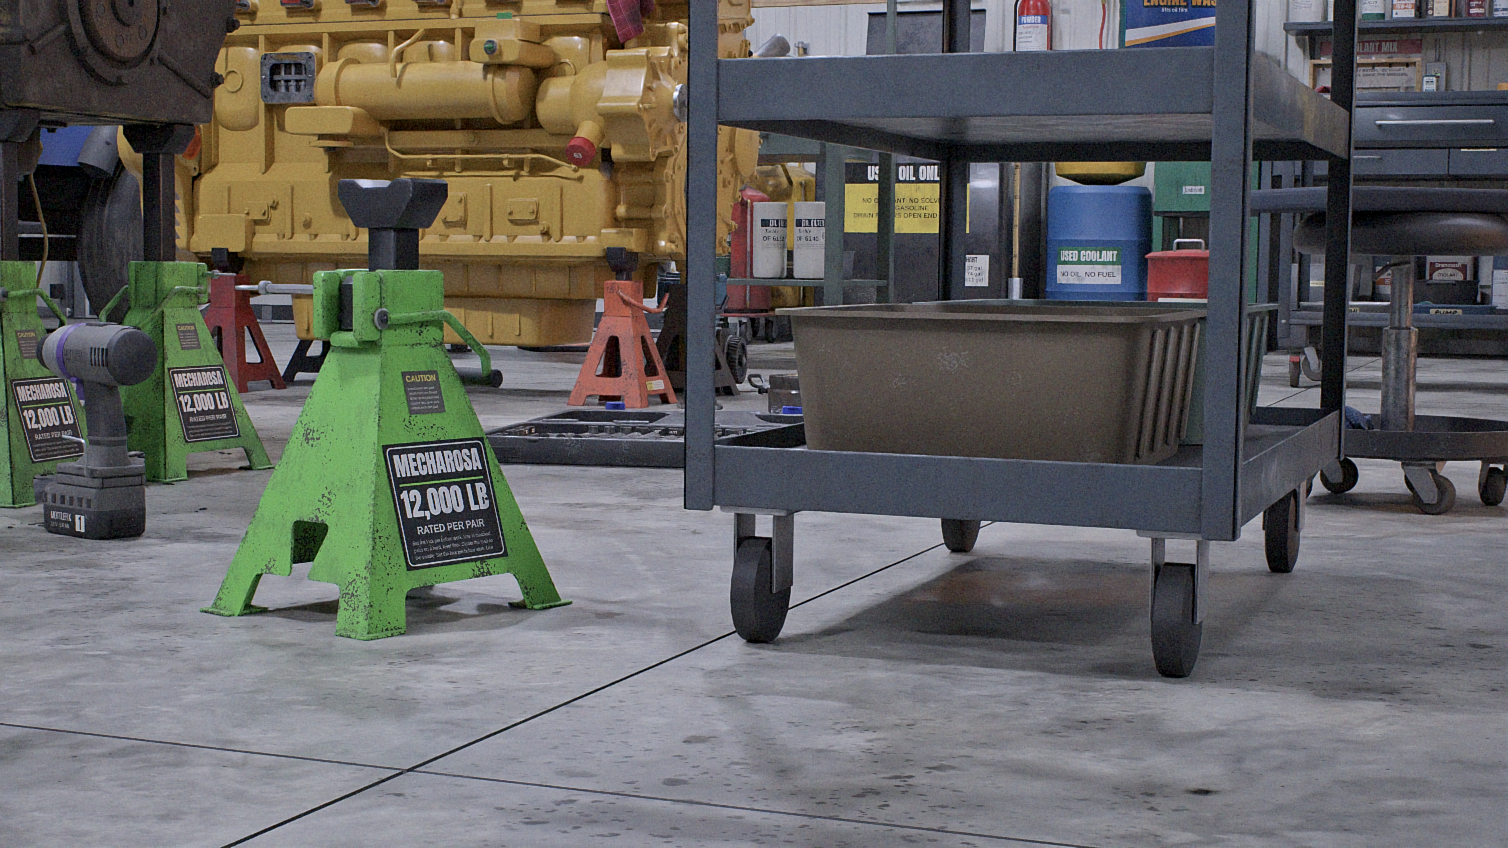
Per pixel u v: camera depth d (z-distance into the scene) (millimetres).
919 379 1959
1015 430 1935
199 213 5707
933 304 2312
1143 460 1999
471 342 2202
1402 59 6482
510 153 5416
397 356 2143
